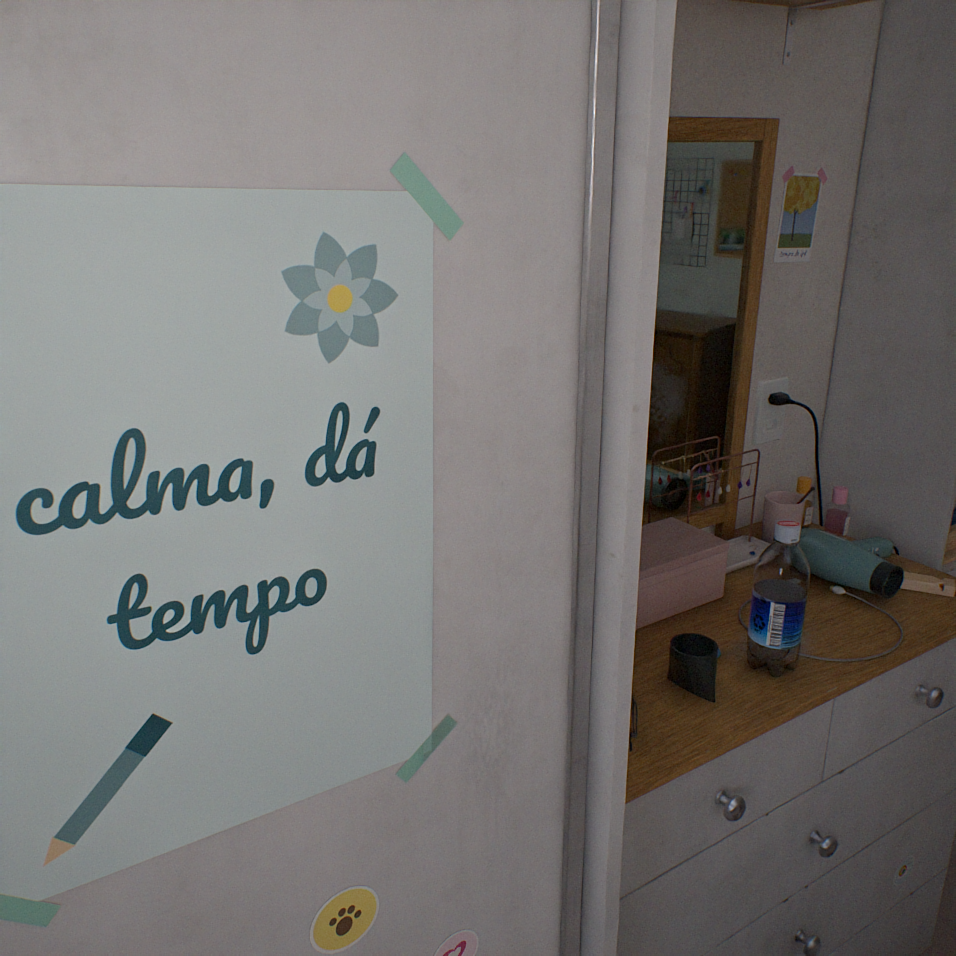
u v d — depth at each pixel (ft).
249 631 1.844
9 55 1.334
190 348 1.602
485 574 2.165
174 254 1.540
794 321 5.292
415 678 2.135
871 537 5.112
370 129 1.672
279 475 1.774
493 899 2.549
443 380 1.929
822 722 3.956
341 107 1.630
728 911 3.985
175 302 1.564
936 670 4.433
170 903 1.940
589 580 2.342
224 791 1.927
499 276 1.930
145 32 1.422
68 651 1.647
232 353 1.647
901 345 5.179
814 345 5.466
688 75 4.297
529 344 2.030
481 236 1.875
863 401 5.460
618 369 2.115
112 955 1.898
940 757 4.768
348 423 1.826
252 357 1.671
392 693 2.109
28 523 1.541
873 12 4.875
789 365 5.390
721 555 4.566
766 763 3.793
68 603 1.620
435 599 2.100
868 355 5.370
